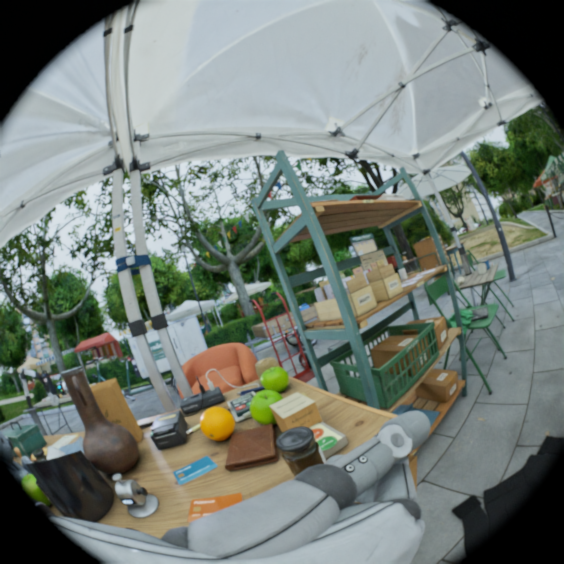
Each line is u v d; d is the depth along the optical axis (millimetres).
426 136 1604
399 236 7787
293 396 373
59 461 89
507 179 11418
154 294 735
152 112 715
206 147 946
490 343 1126
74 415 2509
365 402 708
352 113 1260
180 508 159
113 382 434
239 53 593
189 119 893
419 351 724
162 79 533
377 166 6152
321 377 839
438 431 742
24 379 794
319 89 990
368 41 592
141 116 685
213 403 594
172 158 874
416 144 1803
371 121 1374
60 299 12284
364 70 859
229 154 1030
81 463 132
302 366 2796
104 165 698
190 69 576
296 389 551
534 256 1788
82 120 444
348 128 1416
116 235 658
